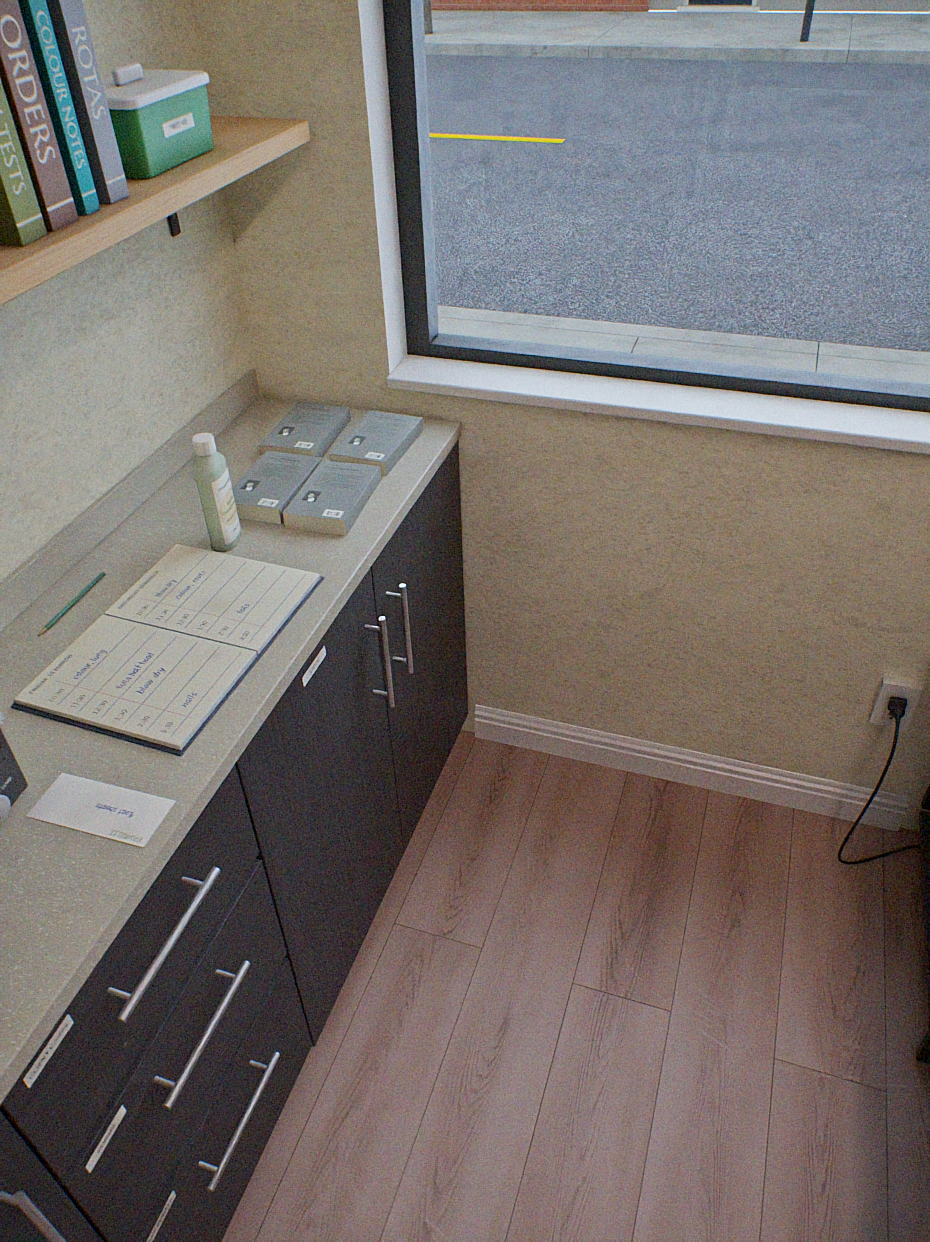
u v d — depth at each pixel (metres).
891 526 1.697
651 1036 1.783
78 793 1.118
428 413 1.866
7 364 1.299
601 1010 1.826
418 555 1.744
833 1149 1.619
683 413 1.670
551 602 2.064
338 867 1.637
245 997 1.361
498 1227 1.543
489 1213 1.559
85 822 1.083
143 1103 1.132
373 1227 1.548
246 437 1.803
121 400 1.543
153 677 1.257
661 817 2.186
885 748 2.015
